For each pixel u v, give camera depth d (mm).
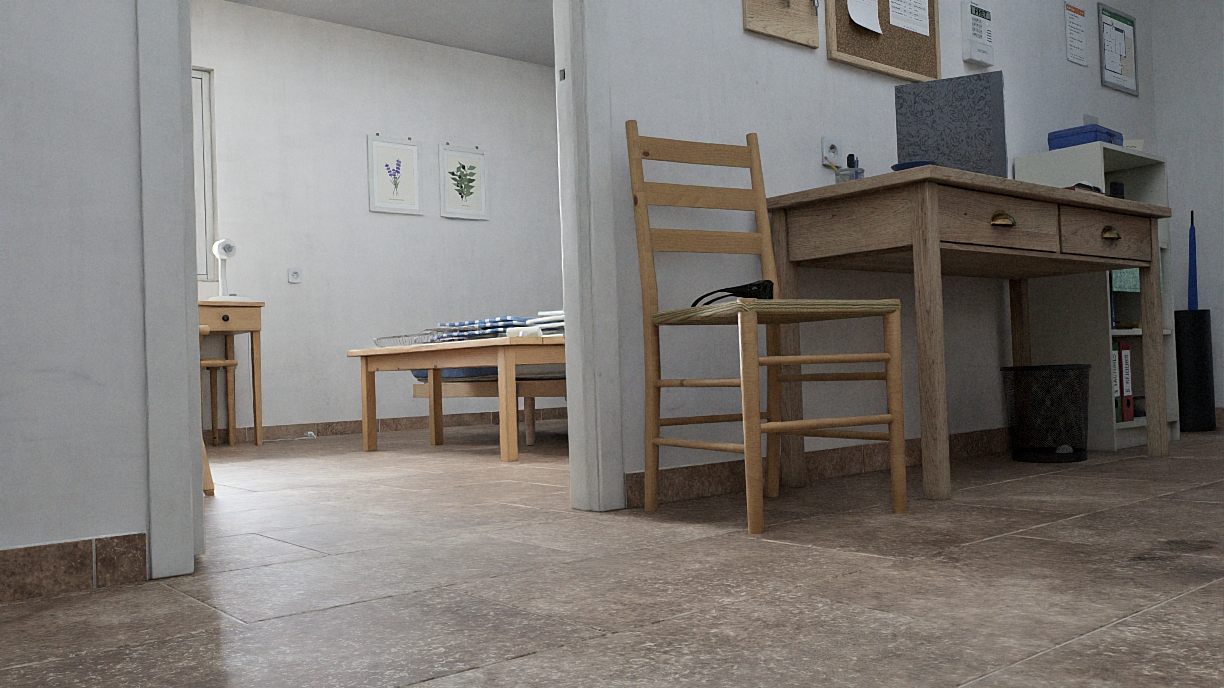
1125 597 1320
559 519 2210
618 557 1735
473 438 5199
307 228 5960
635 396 2396
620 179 2393
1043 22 3742
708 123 2591
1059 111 3793
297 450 4771
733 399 2608
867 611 1296
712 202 2435
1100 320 3317
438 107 6560
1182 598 1304
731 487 2575
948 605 1312
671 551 1773
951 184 2361
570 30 2353
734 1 2672
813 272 2835
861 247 2452
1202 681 975
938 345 2303
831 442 2855
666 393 2459
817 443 2816
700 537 1909
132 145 1704
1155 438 3060
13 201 1588
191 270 1873
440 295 6513
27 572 1571
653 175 2461
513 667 1105
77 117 1652
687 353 2510
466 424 6585
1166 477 2557
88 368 1647
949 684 994
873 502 2297
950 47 3332
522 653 1160
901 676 1024
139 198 1707
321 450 4711
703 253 2560
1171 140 4292
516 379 4627
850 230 2477
